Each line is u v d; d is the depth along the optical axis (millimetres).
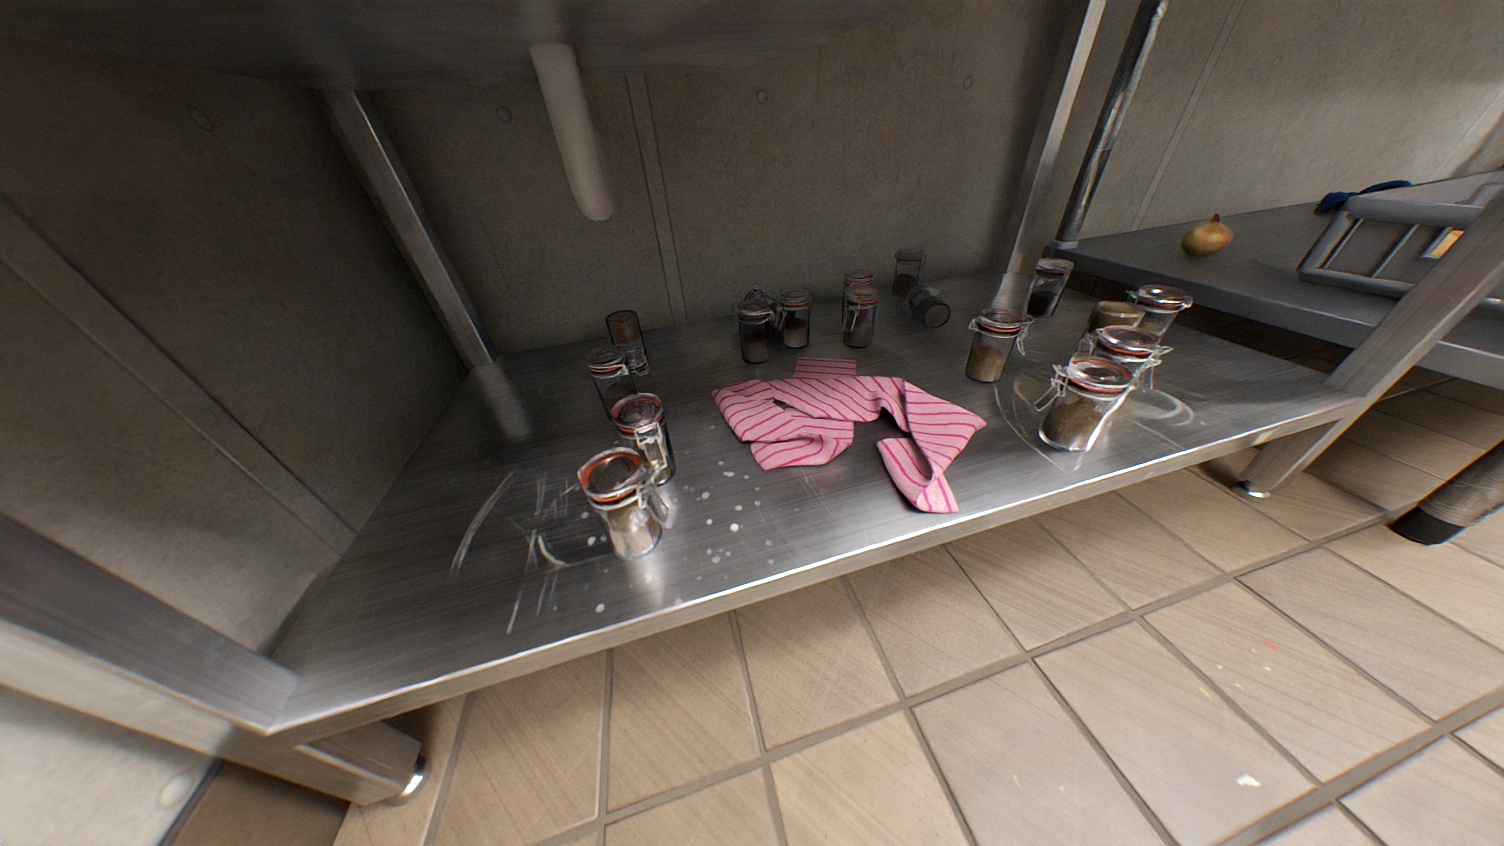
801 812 348
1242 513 562
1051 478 393
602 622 306
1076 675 417
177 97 356
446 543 380
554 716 420
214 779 282
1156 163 918
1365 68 930
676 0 241
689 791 365
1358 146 1062
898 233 839
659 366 647
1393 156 1119
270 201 425
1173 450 413
